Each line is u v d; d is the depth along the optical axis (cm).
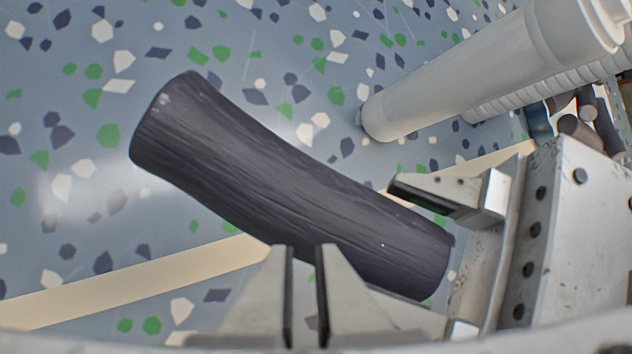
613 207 10.3
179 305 27.2
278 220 11.4
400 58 40.8
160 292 26.8
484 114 40.4
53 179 24.8
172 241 27.9
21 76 24.7
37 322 22.5
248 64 33.0
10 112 24.0
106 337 24.5
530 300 9.4
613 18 14.3
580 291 9.1
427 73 26.0
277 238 11.8
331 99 36.0
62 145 25.5
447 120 42.2
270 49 34.2
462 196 12.4
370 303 7.1
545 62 17.9
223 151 10.9
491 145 44.9
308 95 35.0
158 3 30.4
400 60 40.7
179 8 31.2
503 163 14.0
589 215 10.1
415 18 43.1
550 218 10.1
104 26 28.1
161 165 10.9
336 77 36.7
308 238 11.6
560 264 9.4
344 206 11.8
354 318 6.7
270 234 11.7
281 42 34.8
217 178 11.0
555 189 10.4
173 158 10.8
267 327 6.5
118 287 25.6
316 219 11.5
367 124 34.2
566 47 16.2
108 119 27.3
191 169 10.9
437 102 26.0
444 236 13.0
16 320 21.8
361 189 12.6
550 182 10.8
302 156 12.2
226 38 32.6
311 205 11.5
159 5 30.4
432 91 25.7
